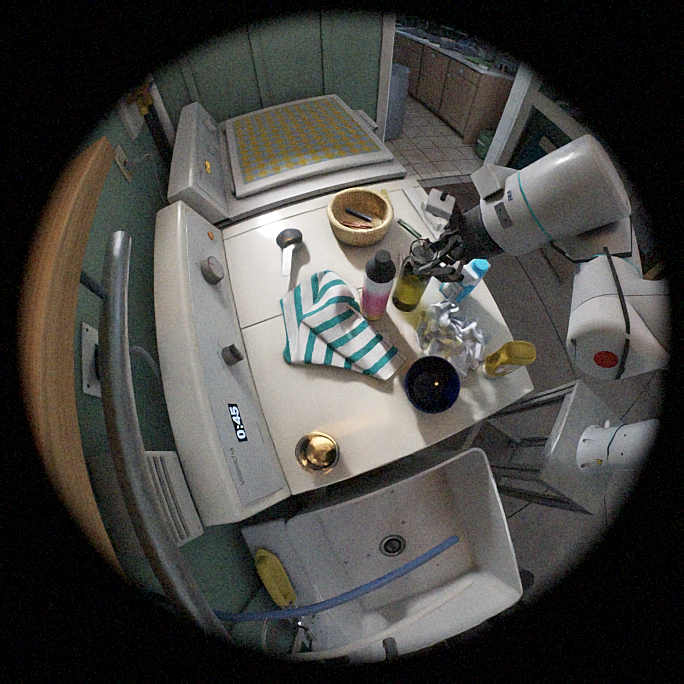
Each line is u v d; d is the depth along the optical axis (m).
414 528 0.809
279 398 0.593
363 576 0.749
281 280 0.681
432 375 0.596
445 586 0.697
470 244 0.367
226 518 0.366
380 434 0.569
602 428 0.554
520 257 1.798
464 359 0.586
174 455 0.368
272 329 0.641
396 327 0.642
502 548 0.554
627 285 0.168
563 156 0.190
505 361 0.484
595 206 0.185
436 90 2.072
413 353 0.622
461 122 2.051
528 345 0.475
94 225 0.380
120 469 0.114
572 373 1.519
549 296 1.700
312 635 0.400
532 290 1.712
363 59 0.911
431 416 0.579
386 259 0.453
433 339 0.607
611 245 0.195
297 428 0.573
